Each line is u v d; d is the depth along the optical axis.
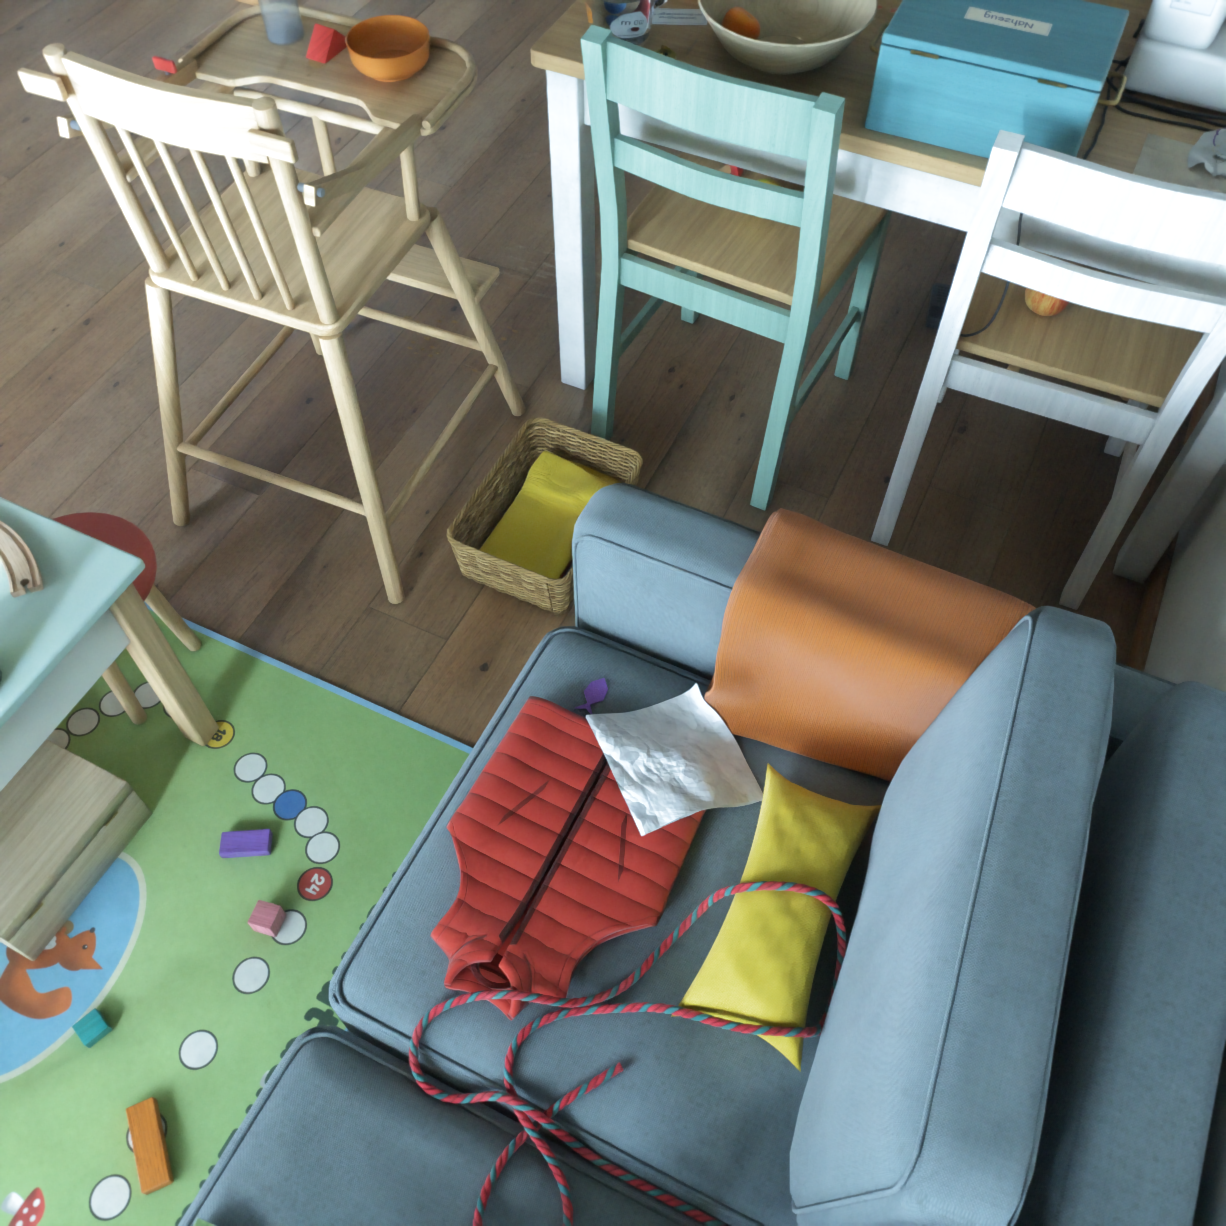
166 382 1.952
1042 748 1.009
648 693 1.516
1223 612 1.605
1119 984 0.957
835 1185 0.992
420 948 1.320
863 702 1.406
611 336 2.141
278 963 1.726
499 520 2.220
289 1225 1.152
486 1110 1.242
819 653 1.363
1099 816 1.185
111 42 3.245
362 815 1.865
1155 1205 0.857
